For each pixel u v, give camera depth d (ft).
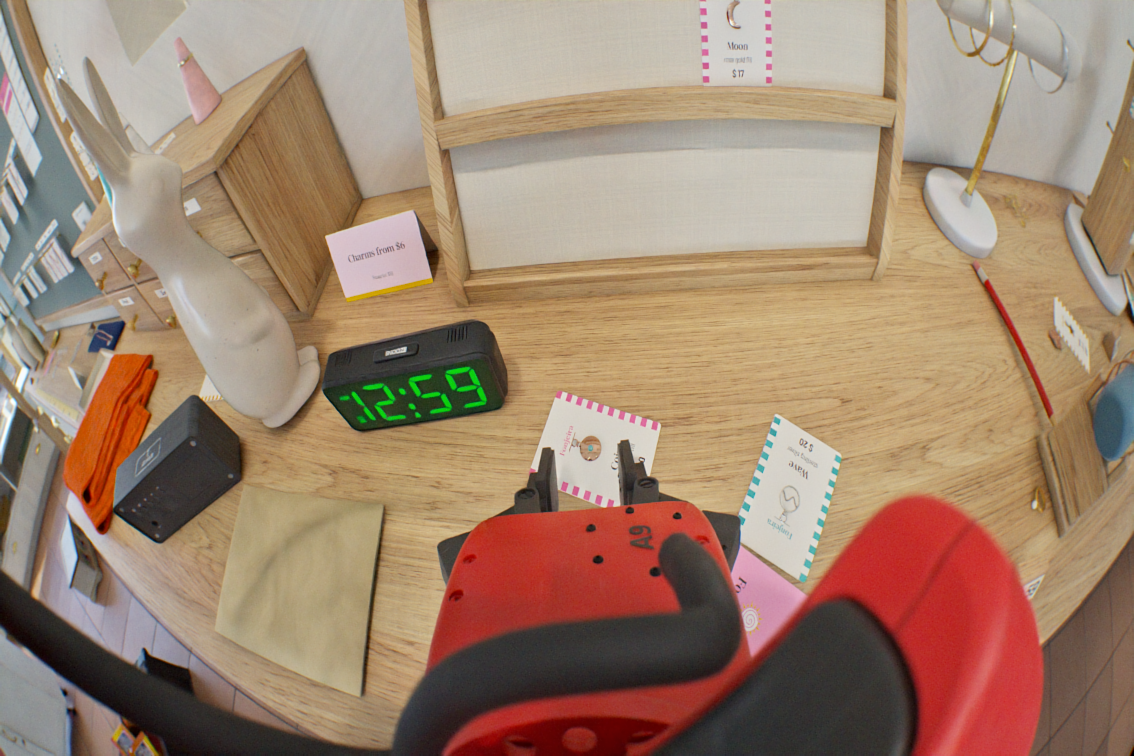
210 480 0.901
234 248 1.051
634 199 1.038
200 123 1.081
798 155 0.921
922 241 0.995
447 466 0.918
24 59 0.701
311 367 1.078
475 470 0.903
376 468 0.940
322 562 0.778
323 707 0.637
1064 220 0.841
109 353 2.052
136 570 0.809
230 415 1.104
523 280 1.095
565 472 0.865
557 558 0.413
